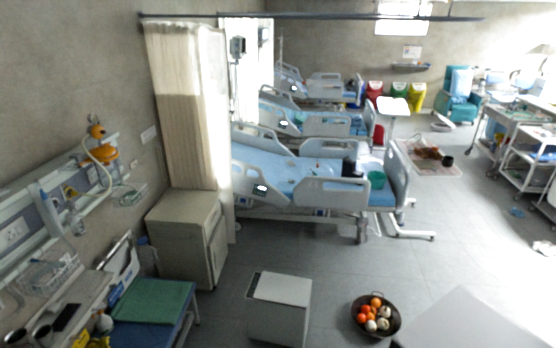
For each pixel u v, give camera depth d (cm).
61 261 145.5
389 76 765.1
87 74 172.3
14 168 133.2
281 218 333.7
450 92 681.5
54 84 150.9
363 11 703.9
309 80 680.6
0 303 117.1
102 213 192.5
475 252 319.6
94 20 175.0
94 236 186.5
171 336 187.2
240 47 343.3
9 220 126.3
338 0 698.8
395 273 293.2
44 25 143.4
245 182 290.7
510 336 165.5
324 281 284.0
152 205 254.5
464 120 657.7
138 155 229.0
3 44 125.2
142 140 231.6
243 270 295.0
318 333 238.1
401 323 235.9
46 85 146.4
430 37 714.0
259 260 306.9
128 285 206.9
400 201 290.6
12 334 134.4
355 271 295.1
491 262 307.1
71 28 159.1
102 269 195.8
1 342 132.4
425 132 633.5
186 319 247.7
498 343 161.9
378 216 373.9
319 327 242.7
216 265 264.8
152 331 189.2
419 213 380.2
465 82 668.7
